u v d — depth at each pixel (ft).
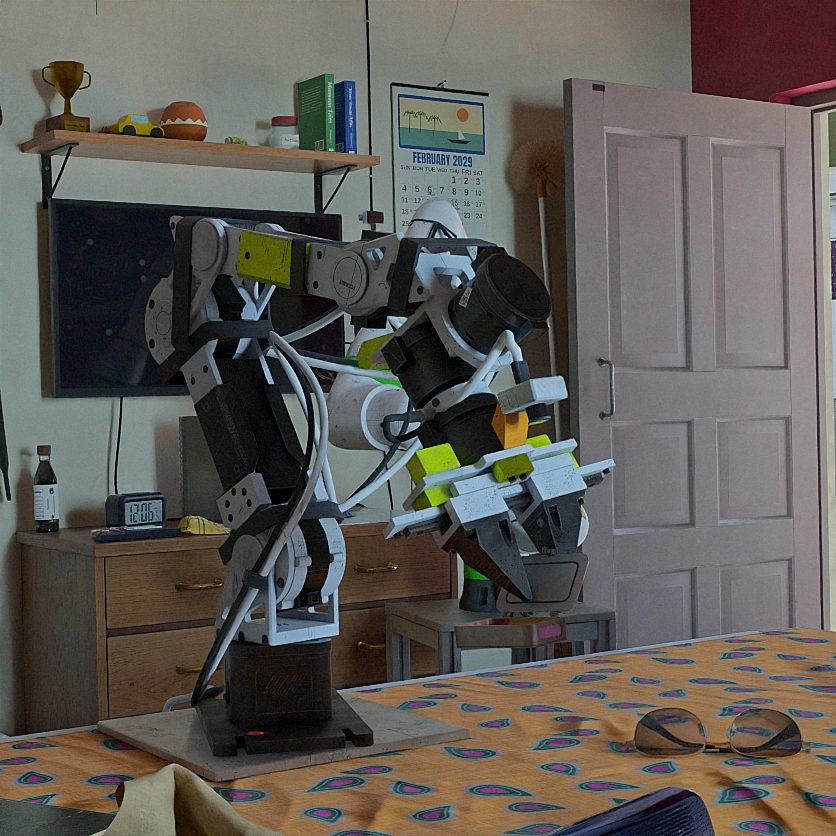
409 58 12.851
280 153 11.425
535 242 13.585
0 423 10.741
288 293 11.905
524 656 13.200
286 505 4.180
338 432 9.529
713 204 13.126
